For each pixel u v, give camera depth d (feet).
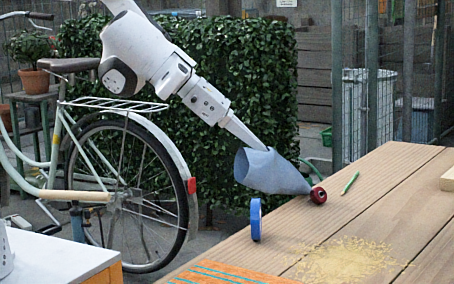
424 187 4.617
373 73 11.079
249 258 3.587
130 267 8.953
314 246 3.709
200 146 9.961
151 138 8.245
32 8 17.872
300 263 3.496
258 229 3.710
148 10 22.061
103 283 4.273
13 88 17.880
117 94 4.363
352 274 3.349
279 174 4.245
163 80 4.032
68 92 11.260
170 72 4.016
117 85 4.298
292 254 3.615
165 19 10.374
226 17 10.254
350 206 4.308
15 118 12.164
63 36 11.035
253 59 9.170
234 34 9.196
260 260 3.557
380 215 4.130
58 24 18.978
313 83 17.566
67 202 9.346
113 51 4.174
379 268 3.404
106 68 4.242
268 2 20.396
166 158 8.153
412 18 10.831
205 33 9.467
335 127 10.139
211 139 9.941
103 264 4.247
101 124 8.619
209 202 10.729
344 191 4.546
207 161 10.078
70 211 6.996
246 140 4.273
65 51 11.019
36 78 11.738
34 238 4.684
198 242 10.194
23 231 4.824
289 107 9.746
